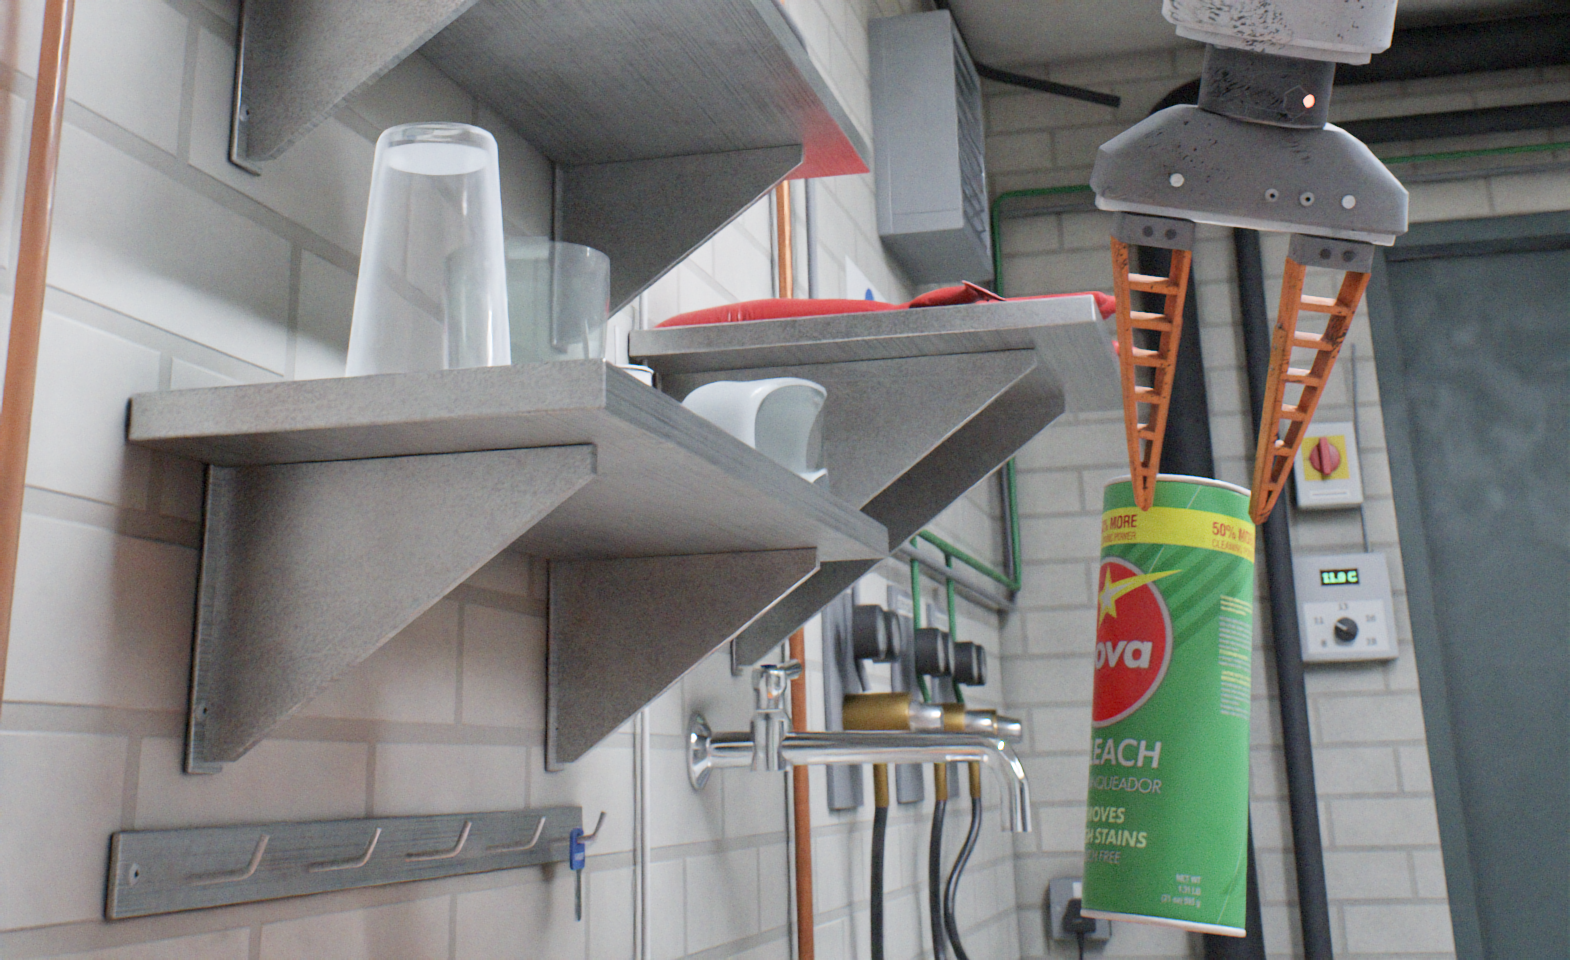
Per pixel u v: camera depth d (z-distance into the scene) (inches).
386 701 39.88
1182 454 127.50
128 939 30.24
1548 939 119.99
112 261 31.87
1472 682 125.77
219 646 33.18
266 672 32.84
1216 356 133.66
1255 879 118.78
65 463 30.00
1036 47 140.38
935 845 91.61
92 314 31.15
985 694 121.35
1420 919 119.48
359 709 38.67
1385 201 33.07
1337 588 125.27
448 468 33.33
